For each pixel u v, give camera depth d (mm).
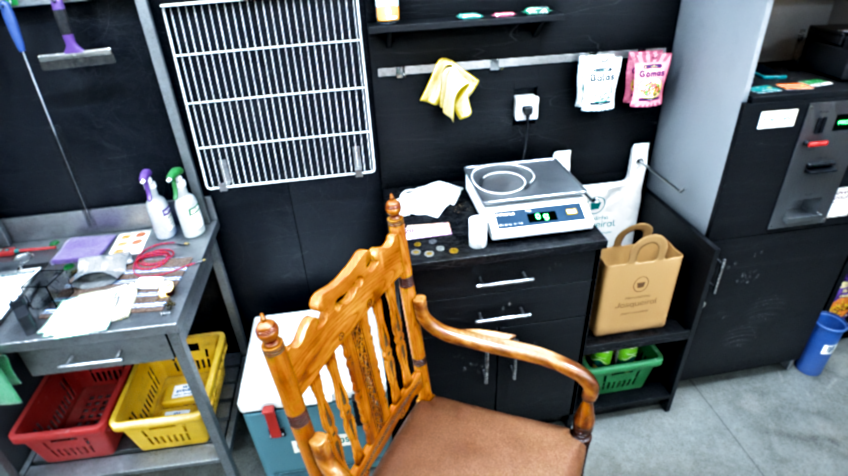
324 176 1678
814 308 1873
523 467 1214
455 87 1484
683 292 1735
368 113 1610
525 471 1205
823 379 2024
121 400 1627
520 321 1574
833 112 1436
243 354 2022
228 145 1589
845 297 2075
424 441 1287
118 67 1470
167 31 1428
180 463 1613
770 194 1561
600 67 1586
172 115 1525
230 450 1659
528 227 1440
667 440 1830
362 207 1827
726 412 1918
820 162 1517
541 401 1787
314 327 927
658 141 1828
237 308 1971
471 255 1401
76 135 1550
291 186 1745
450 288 1467
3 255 1600
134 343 1334
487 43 1577
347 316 1031
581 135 1787
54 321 1299
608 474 1729
